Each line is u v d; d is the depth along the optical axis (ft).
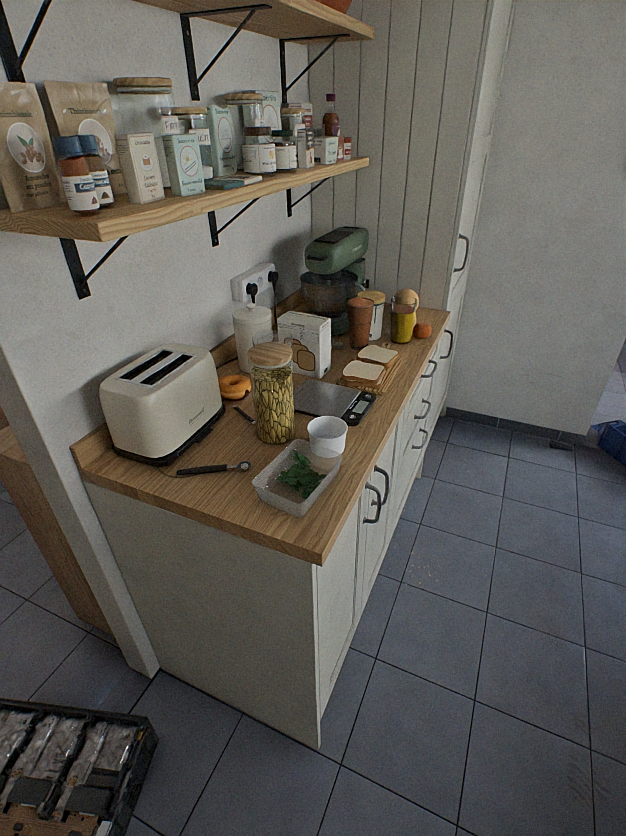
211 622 3.806
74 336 3.101
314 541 2.743
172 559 3.488
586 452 8.098
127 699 4.759
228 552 3.082
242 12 3.311
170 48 3.312
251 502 3.026
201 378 3.454
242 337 4.331
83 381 3.251
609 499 7.113
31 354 2.844
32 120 2.379
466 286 7.641
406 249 5.721
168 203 2.574
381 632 5.338
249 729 4.511
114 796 3.679
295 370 4.519
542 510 6.935
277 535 2.786
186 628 4.102
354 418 3.718
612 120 5.811
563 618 5.454
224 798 4.057
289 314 4.372
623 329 7.008
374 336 5.135
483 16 4.292
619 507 6.967
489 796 4.045
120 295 3.387
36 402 2.948
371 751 4.342
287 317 4.308
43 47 2.515
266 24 3.760
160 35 3.208
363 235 5.347
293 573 2.884
